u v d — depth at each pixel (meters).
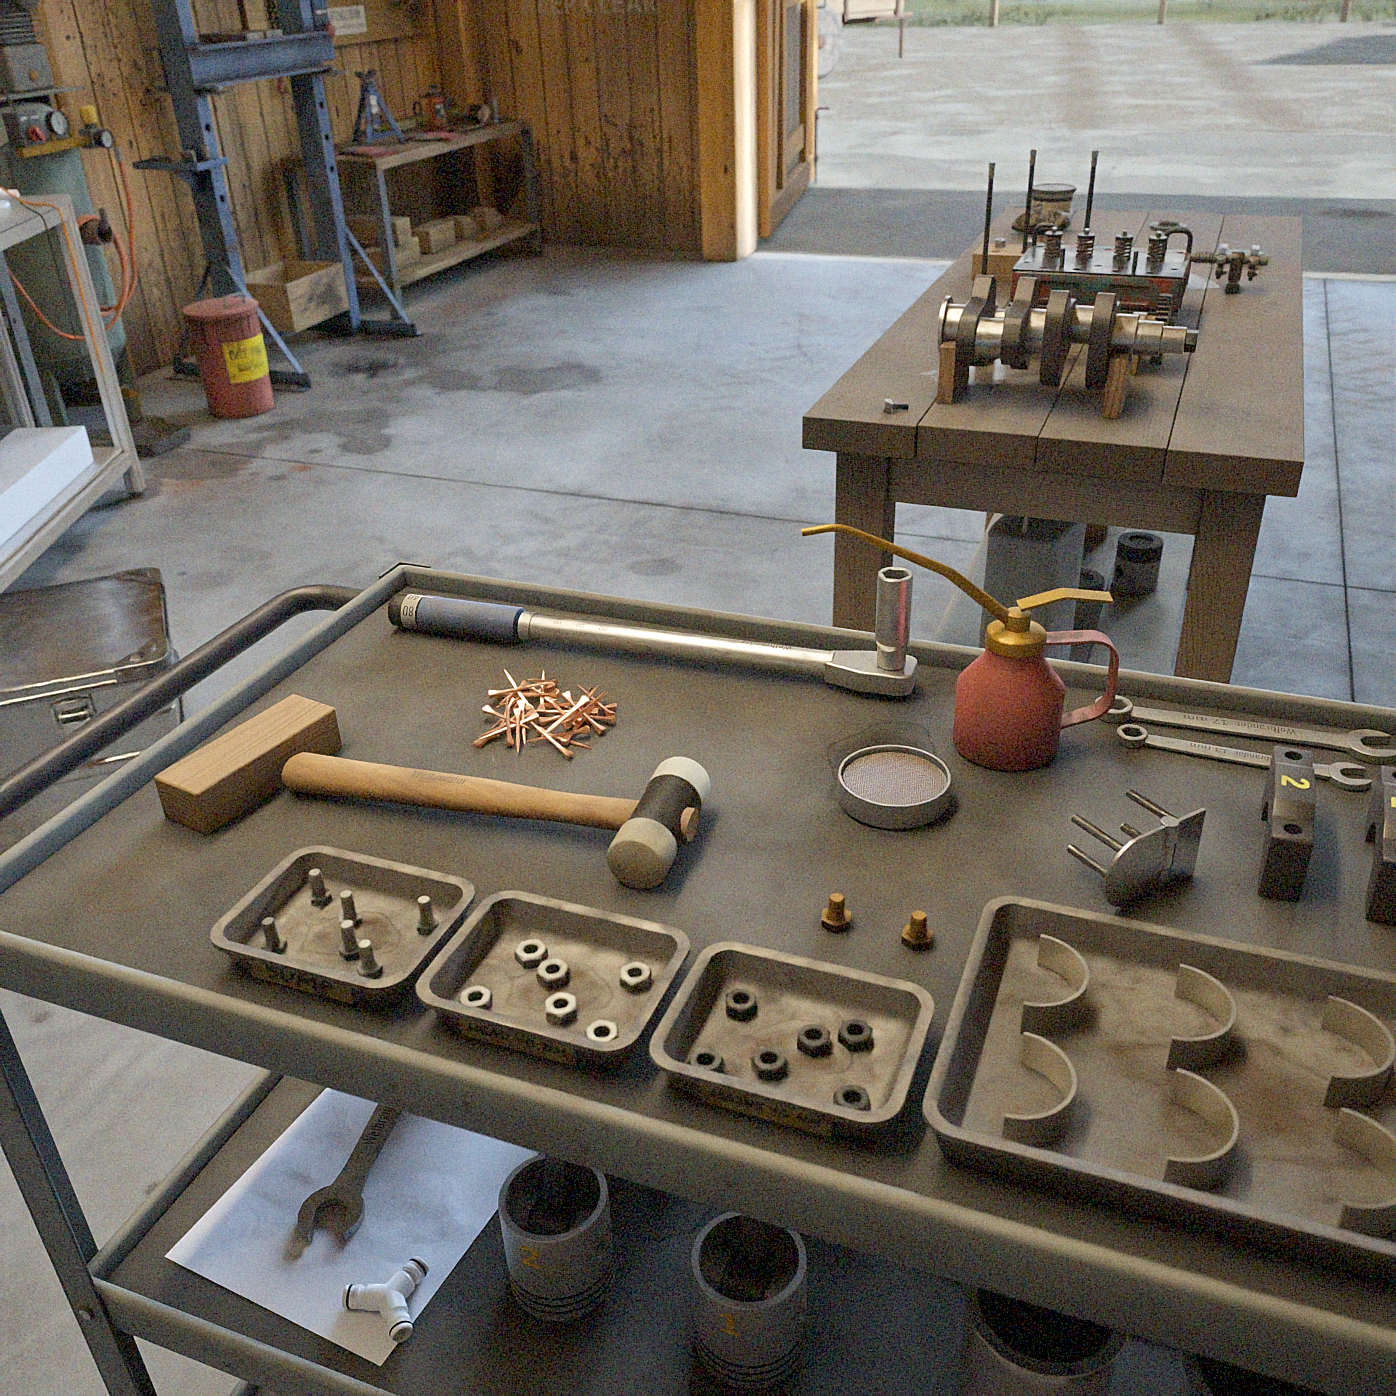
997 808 0.895
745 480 3.717
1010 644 0.900
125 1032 1.894
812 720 1.002
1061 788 0.913
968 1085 0.676
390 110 5.959
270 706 1.047
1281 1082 0.672
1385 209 6.745
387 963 0.773
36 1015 1.930
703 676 1.067
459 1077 0.679
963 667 1.062
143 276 4.766
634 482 3.732
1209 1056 0.677
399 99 6.008
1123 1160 0.633
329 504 3.661
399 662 1.104
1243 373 1.786
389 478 3.824
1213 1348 0.570
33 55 3.776
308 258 5.454
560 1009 0.735
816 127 7.833
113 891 0.847
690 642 1.066
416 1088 0.695
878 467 1.751
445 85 6.297
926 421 1.656
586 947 0.776
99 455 3.628
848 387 1.789
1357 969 0.705
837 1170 0.638
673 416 4.231
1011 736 0.916
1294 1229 0.568
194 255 4.985
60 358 3.928
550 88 6.291
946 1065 0.655
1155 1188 0.587
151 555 3.391
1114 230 2.630
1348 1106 0.655
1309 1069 0.679
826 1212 0.621
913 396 1.746
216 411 4.357
